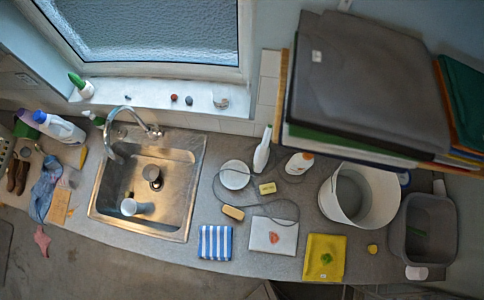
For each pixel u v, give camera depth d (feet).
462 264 2.252
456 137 0.940
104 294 5.019
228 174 3.041
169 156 3.543
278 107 1.338
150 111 2.859
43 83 2.301
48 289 4.932
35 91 2.542
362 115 0.850
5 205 5.710
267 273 2.651
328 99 0.918
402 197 2.926
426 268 2.345
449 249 2.290
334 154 1.212
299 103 0.903
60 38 2.153
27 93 2.623
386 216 2.136
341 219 2.299
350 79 0.956
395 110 0.901
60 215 2.831
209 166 3.093
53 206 2.871
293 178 3.037
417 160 1.037
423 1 0.846
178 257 2.712
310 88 0.955
